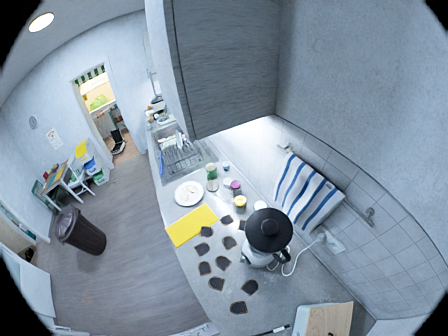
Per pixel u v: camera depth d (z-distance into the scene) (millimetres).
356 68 202
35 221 773
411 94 113
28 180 848
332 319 234
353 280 361
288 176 507
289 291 468
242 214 802
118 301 793
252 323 369
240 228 737
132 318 684
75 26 506
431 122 87
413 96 111
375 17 89
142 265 1210
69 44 721
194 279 538
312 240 575
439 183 83
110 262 1146
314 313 278
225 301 459
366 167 275
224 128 430
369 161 263
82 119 1589
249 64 340
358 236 332
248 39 290
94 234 1160
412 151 148
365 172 278
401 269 155
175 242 677
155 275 1146
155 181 1012
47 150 1243
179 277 1163
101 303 680
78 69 1106
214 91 341
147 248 1379
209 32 238
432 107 75
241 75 350
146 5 317
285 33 301
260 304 438
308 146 430
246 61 330
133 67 1723
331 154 362
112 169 2447
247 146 794
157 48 352
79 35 759
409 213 163
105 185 2120
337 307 267
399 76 122
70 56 865
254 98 421
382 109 190
